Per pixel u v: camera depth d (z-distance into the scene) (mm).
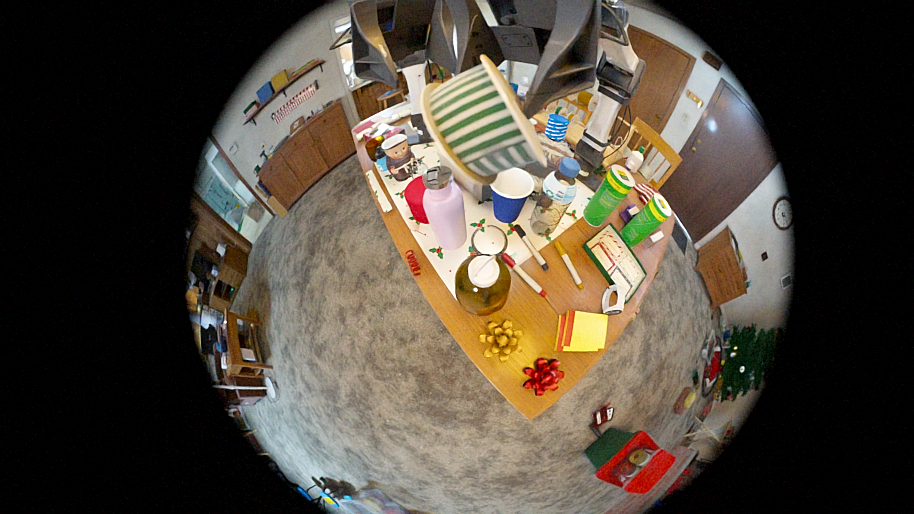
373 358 940
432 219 321
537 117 699
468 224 457
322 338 929
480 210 475
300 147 983
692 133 720
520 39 73
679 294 1169
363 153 592
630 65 127
